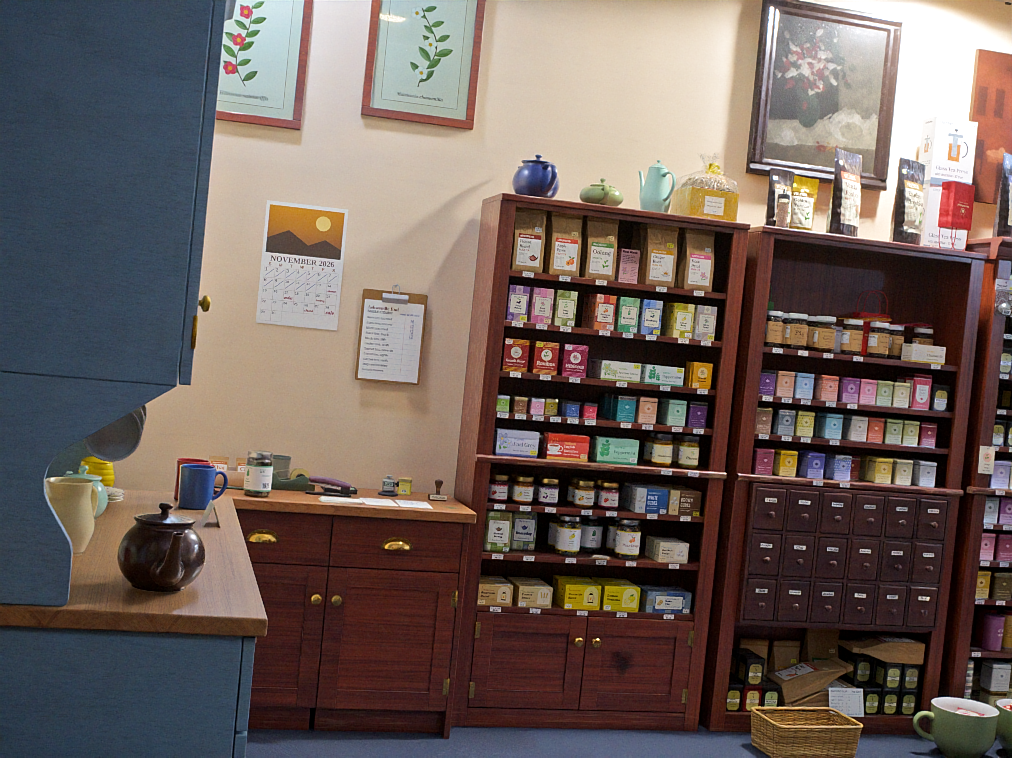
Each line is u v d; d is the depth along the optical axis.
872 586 4.738
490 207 4.504
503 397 4.444
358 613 4.190
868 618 4.741
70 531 2.298
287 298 4.511
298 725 4.213
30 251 1.899
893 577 4.757
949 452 4.841
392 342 4.591
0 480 1.905
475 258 4.665
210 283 4.448
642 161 4.797
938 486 4.893
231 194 4.450
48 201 1.902
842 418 4.754
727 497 4.678
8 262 1.893
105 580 2.148
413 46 4.564
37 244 1.901
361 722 4.262
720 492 4.613
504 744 4.277
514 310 4.436
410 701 4.237
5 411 1.902
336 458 4.581
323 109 4.510
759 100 4.850
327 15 4.497
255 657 4.118
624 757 4.260
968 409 4.836
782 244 4.918
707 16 4.830
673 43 4.803
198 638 1.985
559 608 4.528
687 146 4.836
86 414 1.930
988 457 4.826
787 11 4.868
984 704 4.676
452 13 4.591
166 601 2.040
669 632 4.593
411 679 4.243
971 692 5.056
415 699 4.241
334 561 4.155
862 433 4.774
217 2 1.947
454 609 4.257
